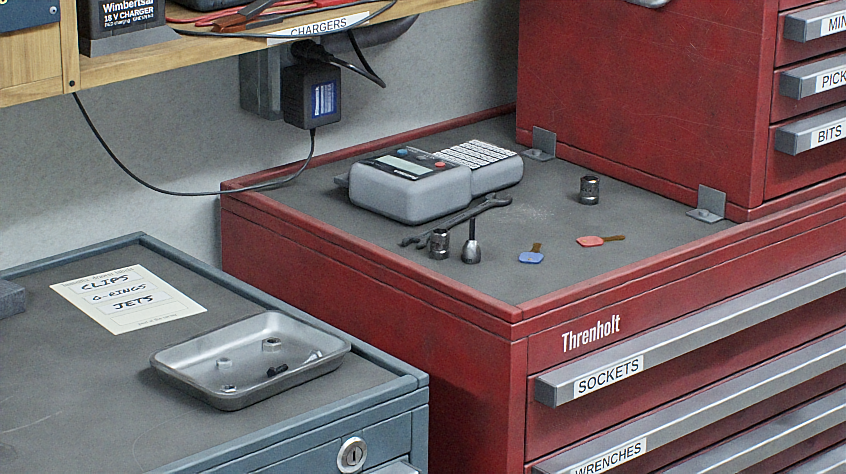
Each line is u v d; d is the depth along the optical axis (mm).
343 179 2136
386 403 1783
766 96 2044
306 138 2286
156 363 1783
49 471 1646
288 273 2122
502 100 2485
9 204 2042
